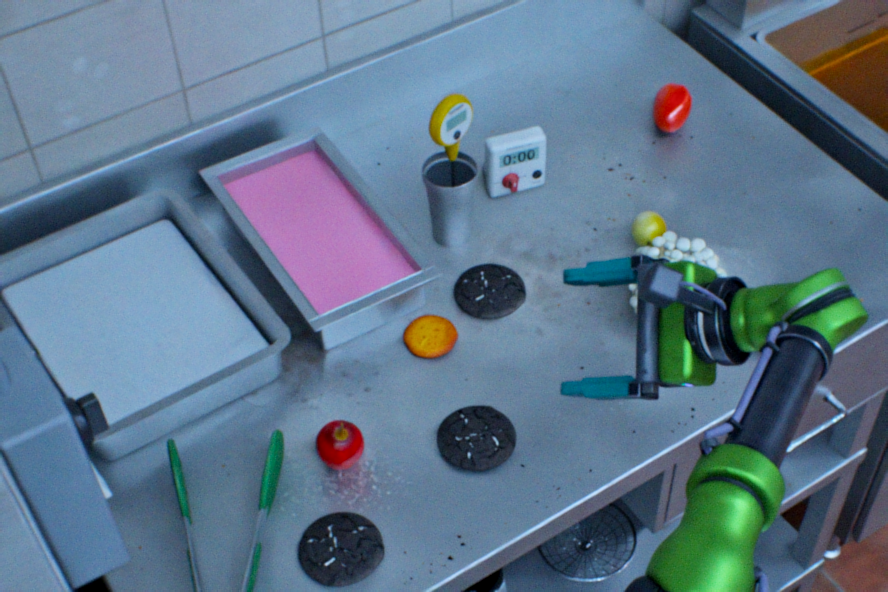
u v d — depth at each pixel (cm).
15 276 152.6
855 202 169.1
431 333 151.8
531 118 178.9
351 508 137.4
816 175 172.3
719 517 78.1
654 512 156.2
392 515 136.9
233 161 162.9
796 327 90.3
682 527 78.7
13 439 81.4
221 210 166.2
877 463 208.6
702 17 194.7
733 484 79.2
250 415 145.1
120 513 136.5
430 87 179.6
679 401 147.4
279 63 163.7
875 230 165.8
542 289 158.2
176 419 142.0
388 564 133.0
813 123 184.1
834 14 199.6
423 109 179.8
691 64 187.3
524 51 186.1
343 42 167.7
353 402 146.5
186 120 161.0
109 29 146.2
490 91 182.5
